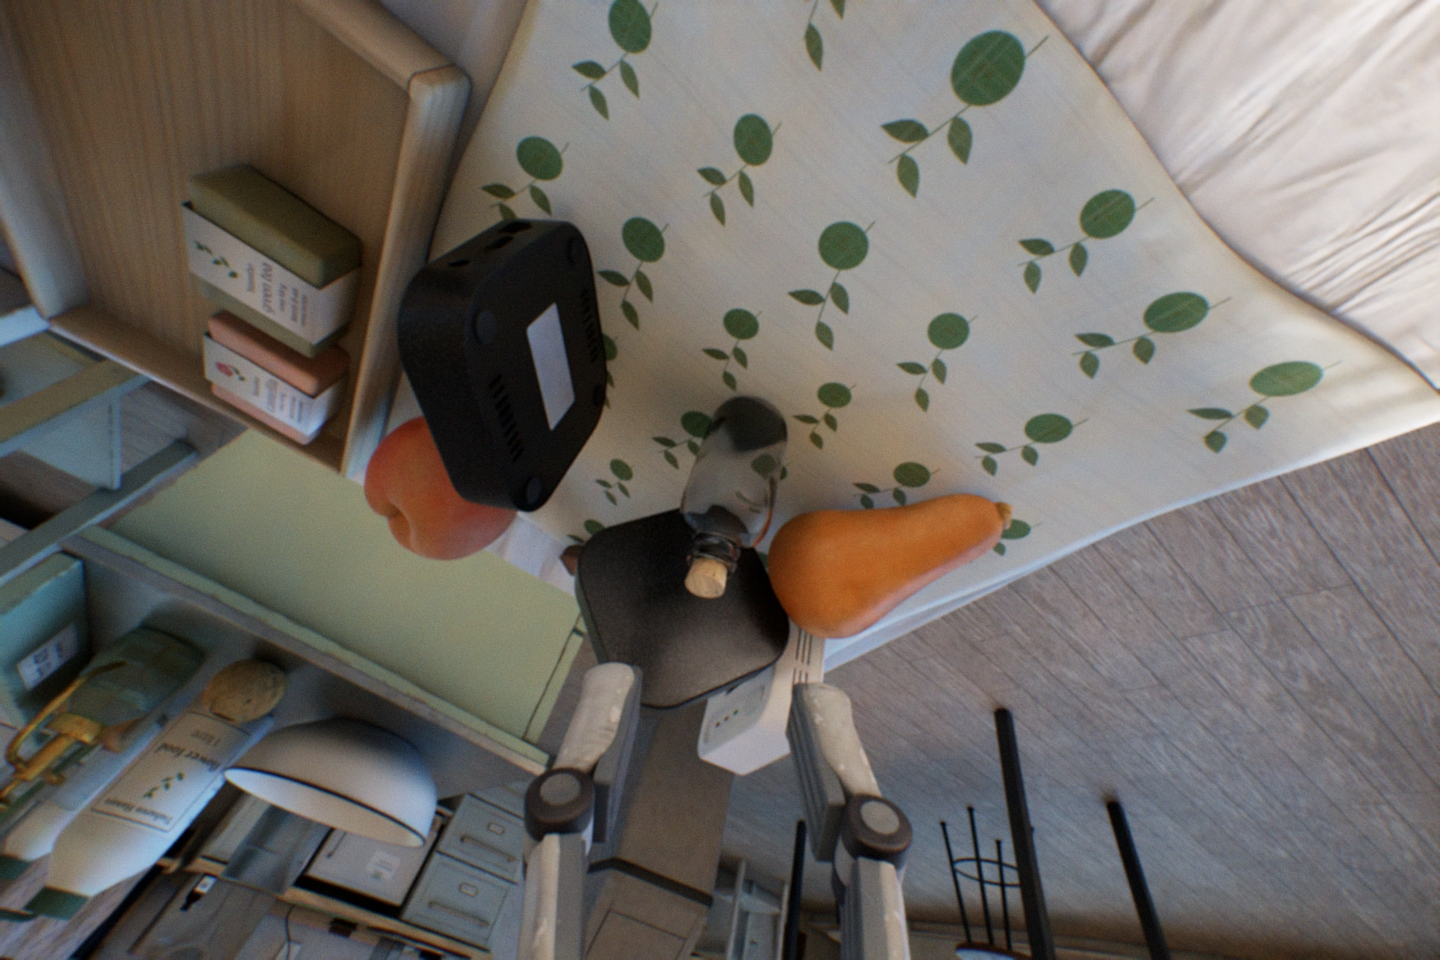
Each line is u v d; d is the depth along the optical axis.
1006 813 2.254
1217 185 0.179
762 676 0.307
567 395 0.240
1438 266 0.183
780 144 0.196
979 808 2.282
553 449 0.234
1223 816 1.863
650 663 0.263
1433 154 0.166
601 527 0.371
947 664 1.644
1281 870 2.011
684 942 1.680
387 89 0.210
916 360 0.241
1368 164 0.170
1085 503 0.270
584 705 0.120
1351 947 2.285
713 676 0.268
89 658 0.651
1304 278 0.191
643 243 0.233
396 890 2.410
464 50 0.200
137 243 0.289
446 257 0.183
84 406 1.191
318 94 0.217
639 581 0.284
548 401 0.224
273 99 0.223
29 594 0.431
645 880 1.667
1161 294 0.201
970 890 3.019
